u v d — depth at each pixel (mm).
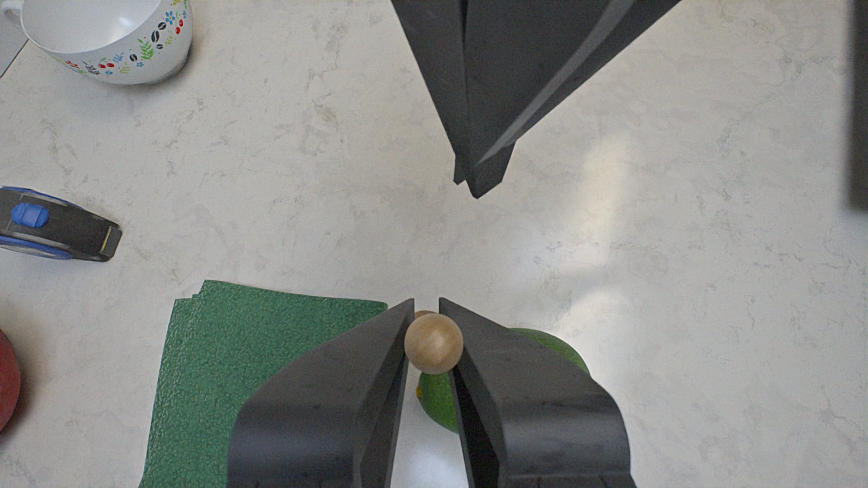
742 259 303
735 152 330
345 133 365
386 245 329
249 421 68
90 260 341
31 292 342
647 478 266
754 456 265
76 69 341
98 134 387
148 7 404
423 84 374
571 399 71
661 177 328
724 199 318
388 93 374
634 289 303
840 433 265
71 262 348
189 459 279
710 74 353
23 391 317
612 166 334
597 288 305
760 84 346
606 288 305
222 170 364
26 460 301
